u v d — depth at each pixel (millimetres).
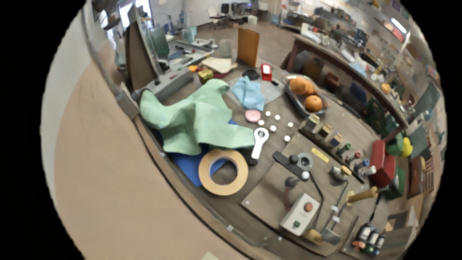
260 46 2512
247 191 321
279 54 2343
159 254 55
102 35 248
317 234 221
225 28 3361
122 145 155
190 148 368
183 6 2517
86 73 84
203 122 298
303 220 239
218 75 552
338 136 334
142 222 75
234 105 472
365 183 314
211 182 304
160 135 391
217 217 227
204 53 696
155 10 1933
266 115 453
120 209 60
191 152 361
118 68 494
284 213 277
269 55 2277
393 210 673
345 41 1738
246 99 464
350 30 2336
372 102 1220
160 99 459
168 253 65
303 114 440
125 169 120
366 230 180
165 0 1895
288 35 3278
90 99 92
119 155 125
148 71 451
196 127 299
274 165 346
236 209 295
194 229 160
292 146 377
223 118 390
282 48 2550
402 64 1291
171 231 105
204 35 2971
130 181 113
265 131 398
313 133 401
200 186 322
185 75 492
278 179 326
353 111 1287
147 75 459
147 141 290
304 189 310
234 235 196
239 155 345
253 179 339
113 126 155
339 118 468
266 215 276
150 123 337
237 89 498
